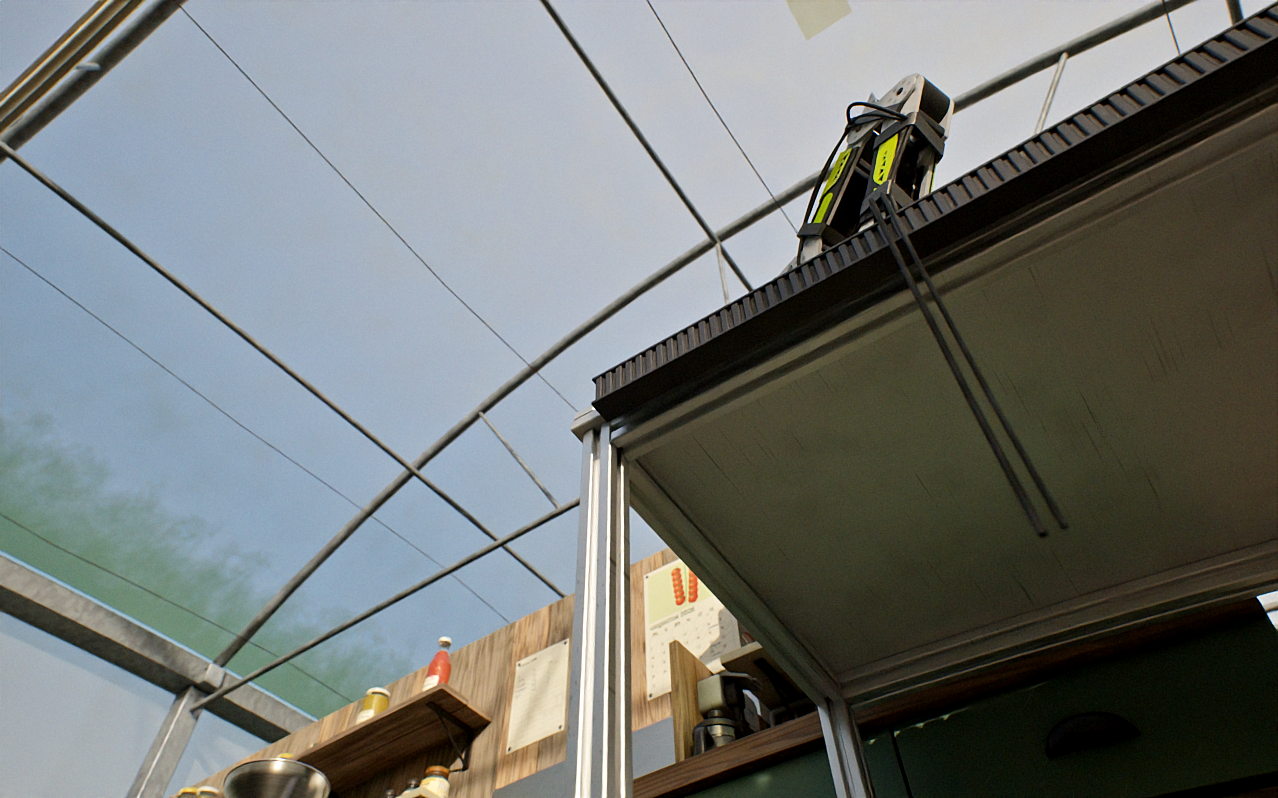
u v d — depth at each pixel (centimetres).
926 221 76.5
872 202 77.6
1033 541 103.2
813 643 115.9
